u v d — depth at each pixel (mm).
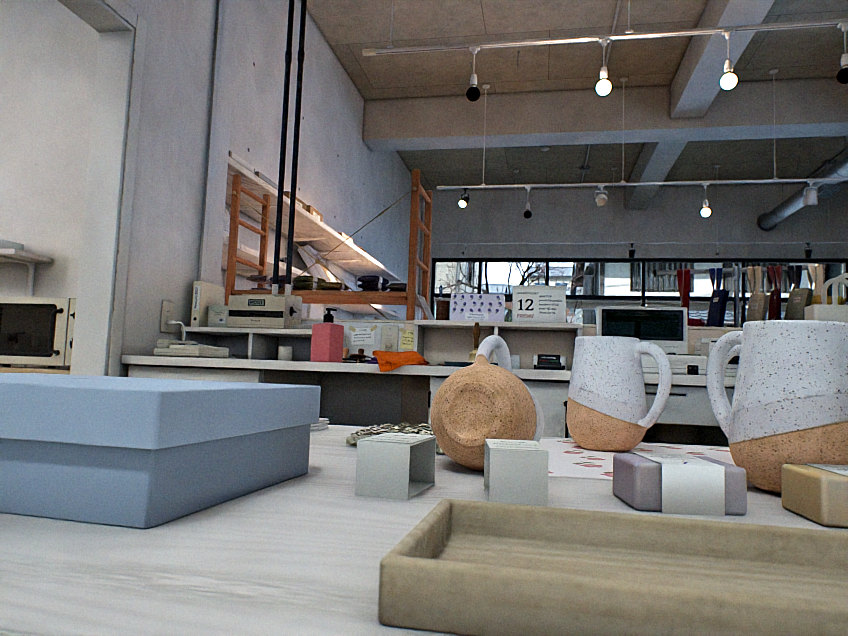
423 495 392
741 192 9237
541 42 3528
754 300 2644
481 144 6808
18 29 2907
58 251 2754
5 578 217
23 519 297
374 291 2737
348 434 747
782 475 393
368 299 2889
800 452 418
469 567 185
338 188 6057
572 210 9684
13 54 2899
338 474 458
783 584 226
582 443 670
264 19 4407
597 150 8089
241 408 357
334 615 195
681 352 2204
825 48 5457
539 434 548
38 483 303
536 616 178
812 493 356
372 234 7288
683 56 5662
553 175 9154
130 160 2154
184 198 2502
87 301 2092
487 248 9883
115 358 2098
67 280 2732
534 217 9787
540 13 5093
